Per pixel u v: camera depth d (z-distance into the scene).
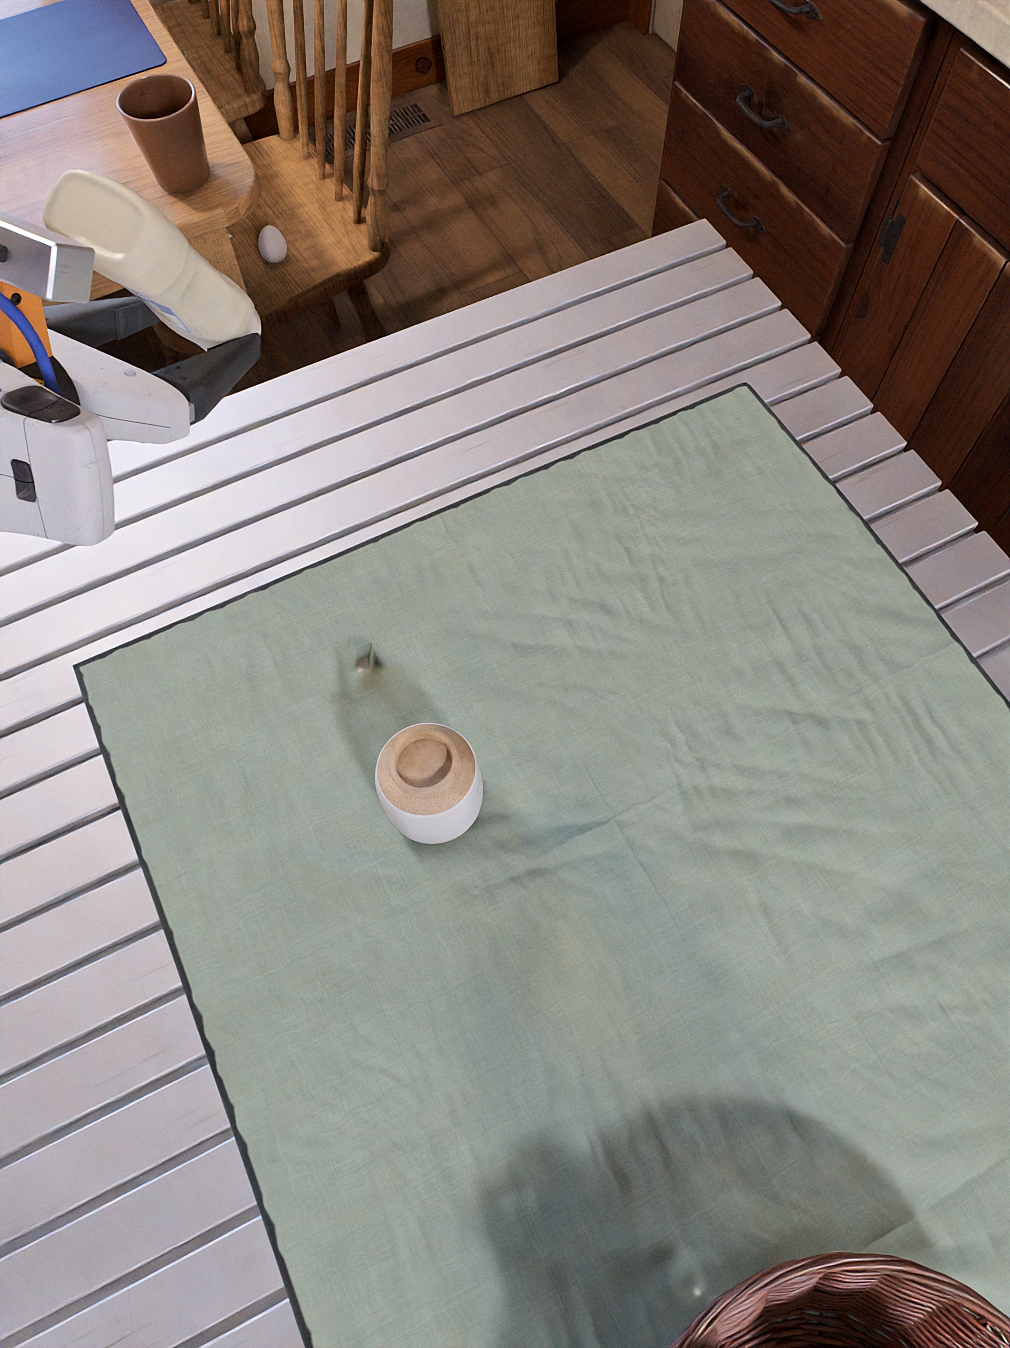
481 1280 0.607
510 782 0.759
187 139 0.987
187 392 0.491
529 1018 0.679
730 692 0.792
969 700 0.787
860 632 0.817
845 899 0.714
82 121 1.106
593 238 2.093
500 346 0.971
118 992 0.691
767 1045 0.669
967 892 0.715
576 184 2.176
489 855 0.733
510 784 0.759
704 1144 0.641
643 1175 0.633
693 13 1.353
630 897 0.717
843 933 0.703
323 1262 0.612
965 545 0.856
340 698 0.794
